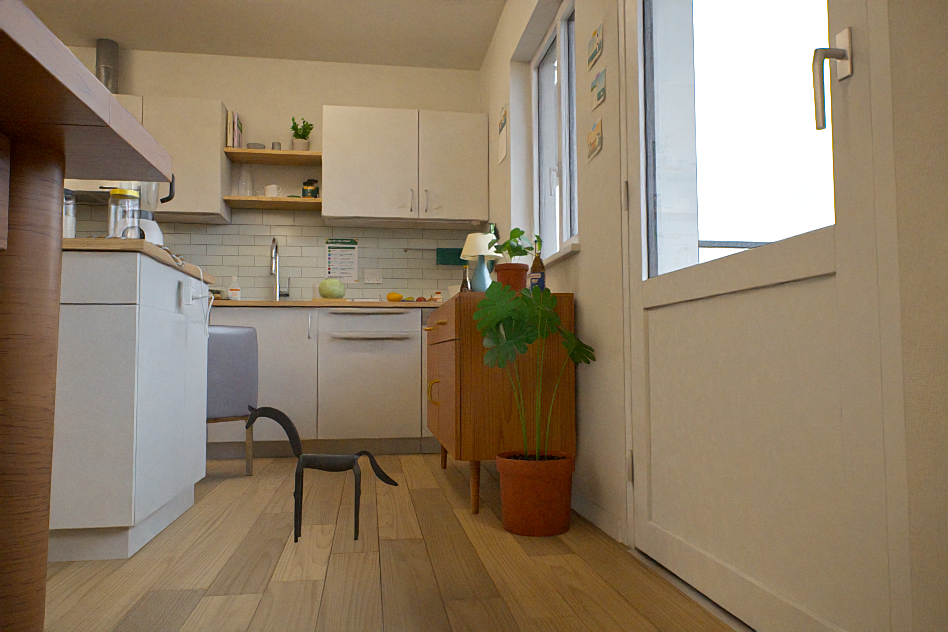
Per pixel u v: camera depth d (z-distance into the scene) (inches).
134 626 57.31
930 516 37.25
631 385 80.35
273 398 154.88
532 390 98.04
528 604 61.92
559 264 110.07
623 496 82.12
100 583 68.53
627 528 81.21
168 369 88.23
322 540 84.33
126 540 77.15
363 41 172.40
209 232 176.39
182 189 163.06
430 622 57.81
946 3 36.33
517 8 142.06
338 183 168.87
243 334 130.44
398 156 171.57
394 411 158.92
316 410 156.20
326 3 153.94
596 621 57.82
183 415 95.44
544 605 61.64
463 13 158.74
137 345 76.62
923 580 37.71
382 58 182.19
